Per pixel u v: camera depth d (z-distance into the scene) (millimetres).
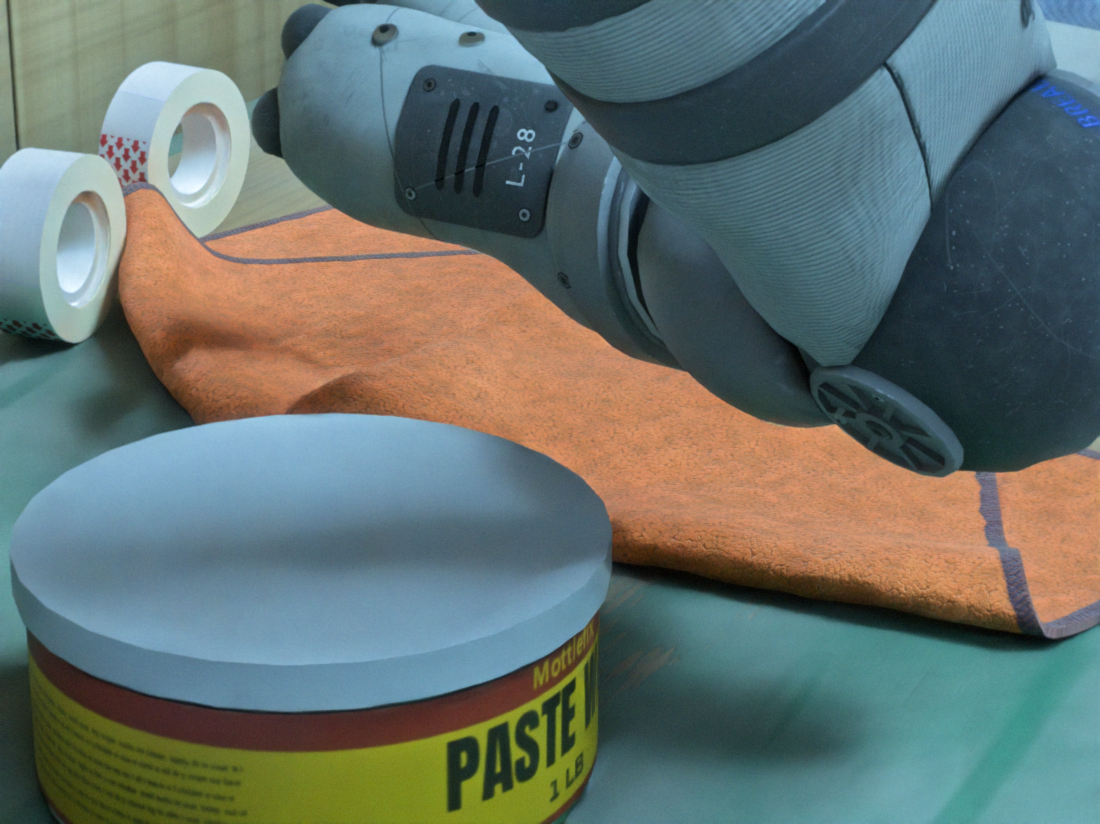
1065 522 663
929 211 488
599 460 684
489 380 705
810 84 449
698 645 606
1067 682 591
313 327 774
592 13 442
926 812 540
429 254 833
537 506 549
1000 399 497
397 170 617
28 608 511
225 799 496
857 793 547
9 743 562
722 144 459
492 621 498
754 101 450
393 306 790
